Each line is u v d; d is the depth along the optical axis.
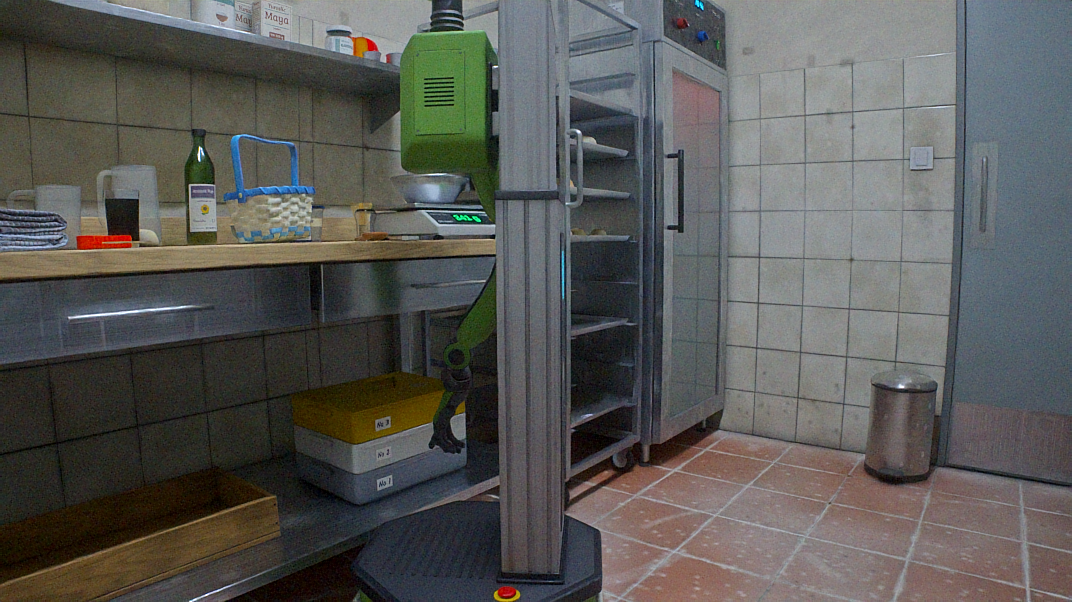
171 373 1.693
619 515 2.045
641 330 2.367
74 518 1.287
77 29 1.295
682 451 2.660
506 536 1.167
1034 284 2.100
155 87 1.595
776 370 2.756
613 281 2.399
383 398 1.688
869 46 2.369
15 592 0.986
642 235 2.327
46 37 1.333
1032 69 2.031
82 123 1.464
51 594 1.028
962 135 2.195
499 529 1.397
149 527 1.388
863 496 2.114
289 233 1.378
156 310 1.012
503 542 1.168
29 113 1.373
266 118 1.864
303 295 1.286
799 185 2.613
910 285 2.377
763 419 2.813
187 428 1.737
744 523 1.954
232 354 1.837
